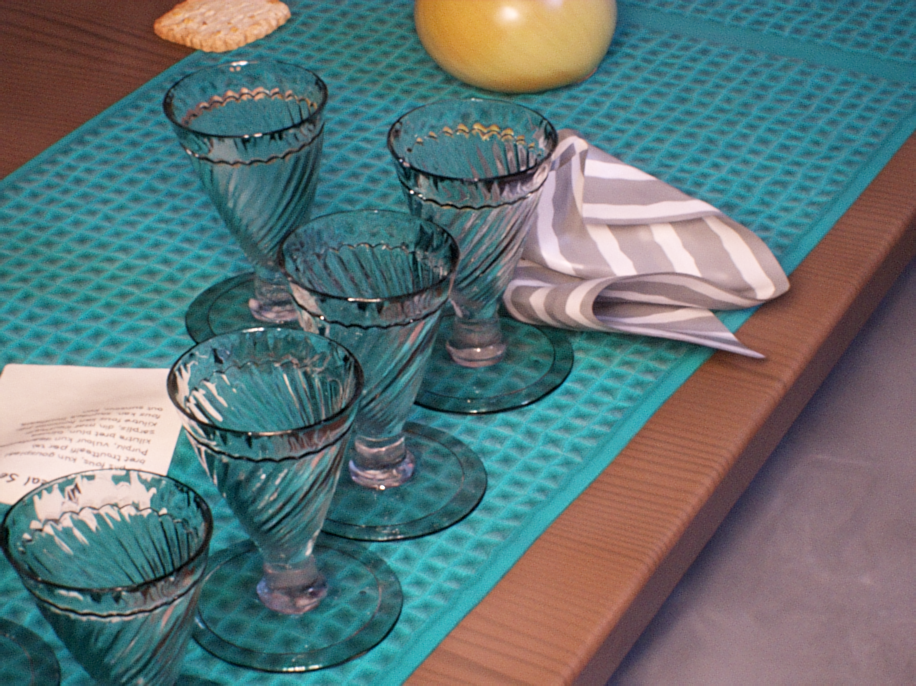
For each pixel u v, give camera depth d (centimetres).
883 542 86.4
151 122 97.6
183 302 87.3
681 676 81.2
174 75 100.6
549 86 96.5
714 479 79.0
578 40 94.3
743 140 95.4
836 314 86.3
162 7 105.9
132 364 84.3
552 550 76.2
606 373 83.2
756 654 81.9
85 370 84.0
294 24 103.9
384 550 76.0
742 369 83.6
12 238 90.9
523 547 76.0
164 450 79.1
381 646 72.5
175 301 87.3
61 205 92.7
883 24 102.7
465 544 76.2
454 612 73.6
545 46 93.8
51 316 86.8
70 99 99.6
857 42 101.5
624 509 77.7
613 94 98.5
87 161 95.3
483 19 93.4
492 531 76.7
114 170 94.7
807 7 104.1
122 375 83.6
